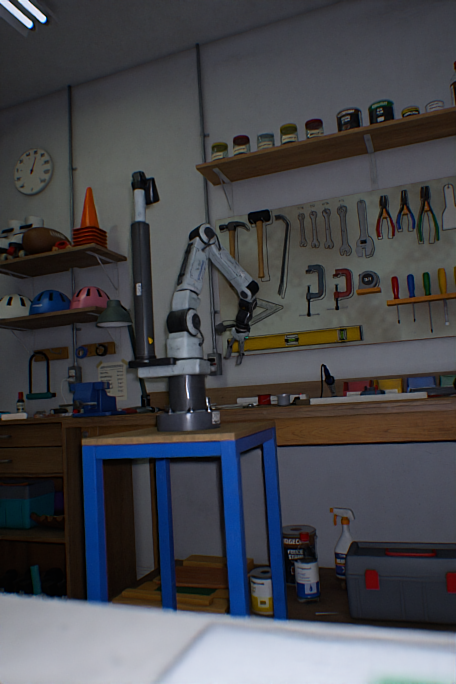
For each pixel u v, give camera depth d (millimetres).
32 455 2201
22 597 541
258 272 2438
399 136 2178
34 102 3047
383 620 1642
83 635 442
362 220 2272
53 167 2950
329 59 2421
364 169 2320
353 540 2058
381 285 2234
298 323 2350
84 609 500
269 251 2427
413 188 2219
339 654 368
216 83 2623
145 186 1500
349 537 2059
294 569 2015
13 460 2235
